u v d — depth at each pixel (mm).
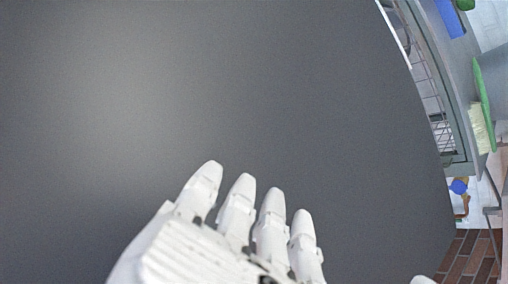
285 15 398
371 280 434
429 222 537
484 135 674
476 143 687
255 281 69
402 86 521
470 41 783
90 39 271
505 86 619
